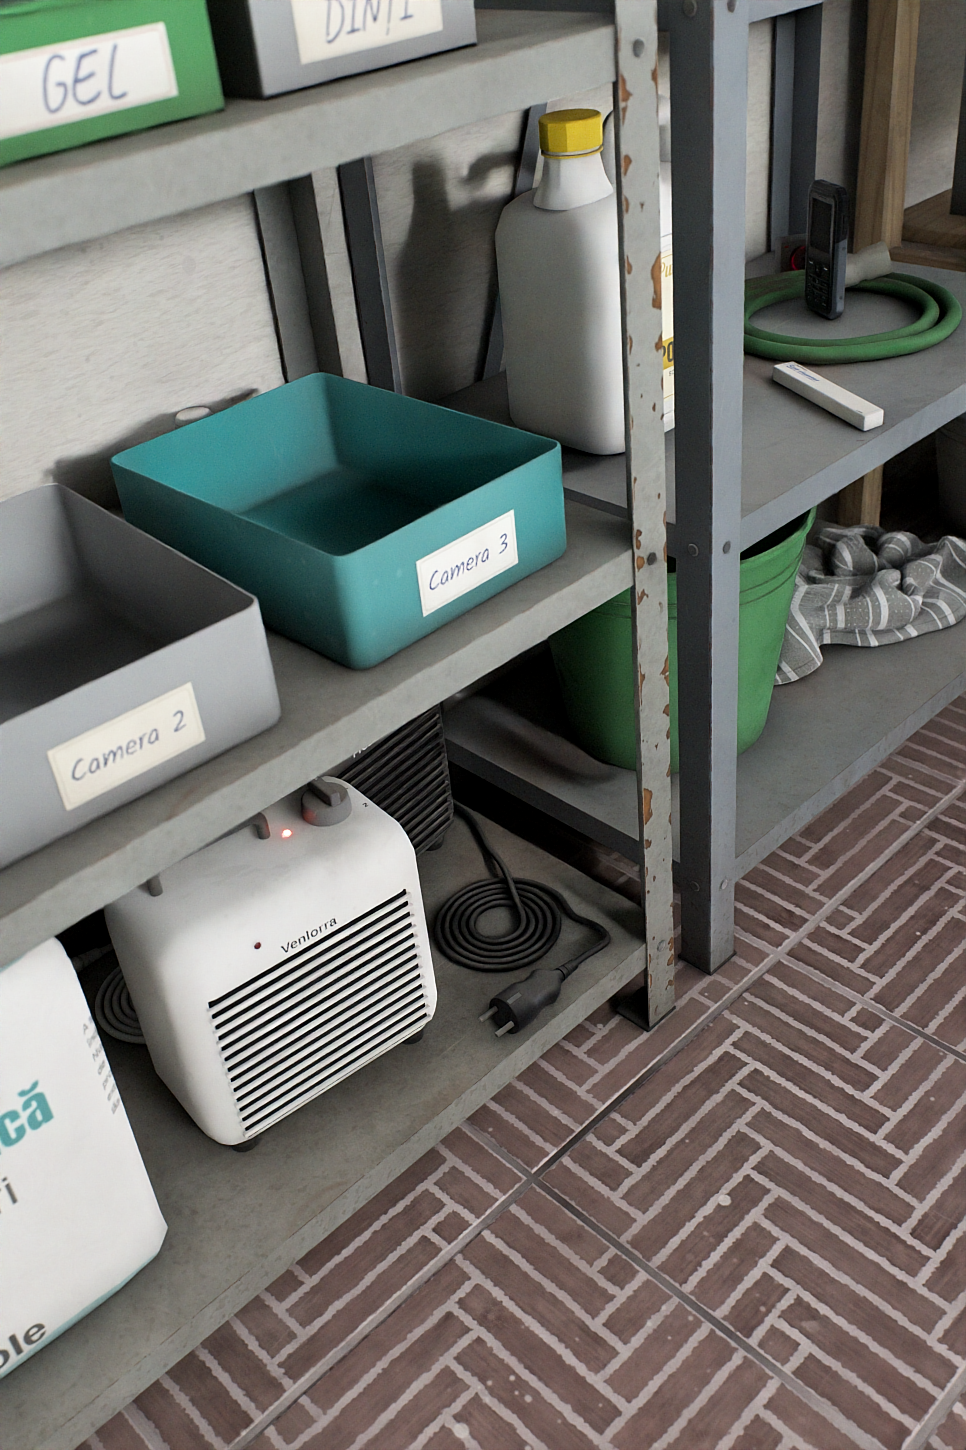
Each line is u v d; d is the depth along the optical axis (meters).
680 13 0.854
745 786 1.348
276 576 0.885
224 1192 1.022
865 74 1.593
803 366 1.313
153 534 0.985
